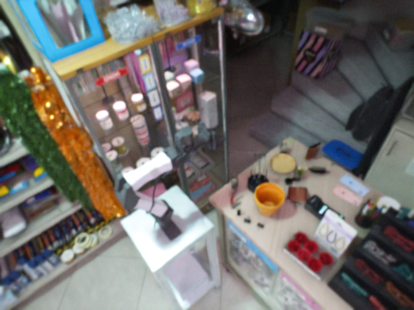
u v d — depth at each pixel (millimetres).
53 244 2136
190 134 1084
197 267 1878
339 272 1083
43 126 1373
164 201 1302
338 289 1069
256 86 3732
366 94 2456
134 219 1417
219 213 1533
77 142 1390
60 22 1207
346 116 2525
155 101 1407
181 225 1370
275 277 1425
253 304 1915
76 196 1802
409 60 2165
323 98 2714
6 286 1904
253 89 3690
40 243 2140
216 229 2336
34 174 1744
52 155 1478
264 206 1263
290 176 1526
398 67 2142
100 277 2139
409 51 2256
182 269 1877
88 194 1792
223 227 1636
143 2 1743
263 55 4300
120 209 1846
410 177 1887
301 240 1238
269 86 3706
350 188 1438
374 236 979
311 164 1571
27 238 1811
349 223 1305
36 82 1237
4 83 1176
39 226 1845
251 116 3309
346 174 1500
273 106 3048
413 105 1624
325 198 1410
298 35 2922
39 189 1675
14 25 1184
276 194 1359
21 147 1495
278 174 1543
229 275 2066
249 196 1461
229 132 3150
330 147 2436
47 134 1409
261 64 4117
